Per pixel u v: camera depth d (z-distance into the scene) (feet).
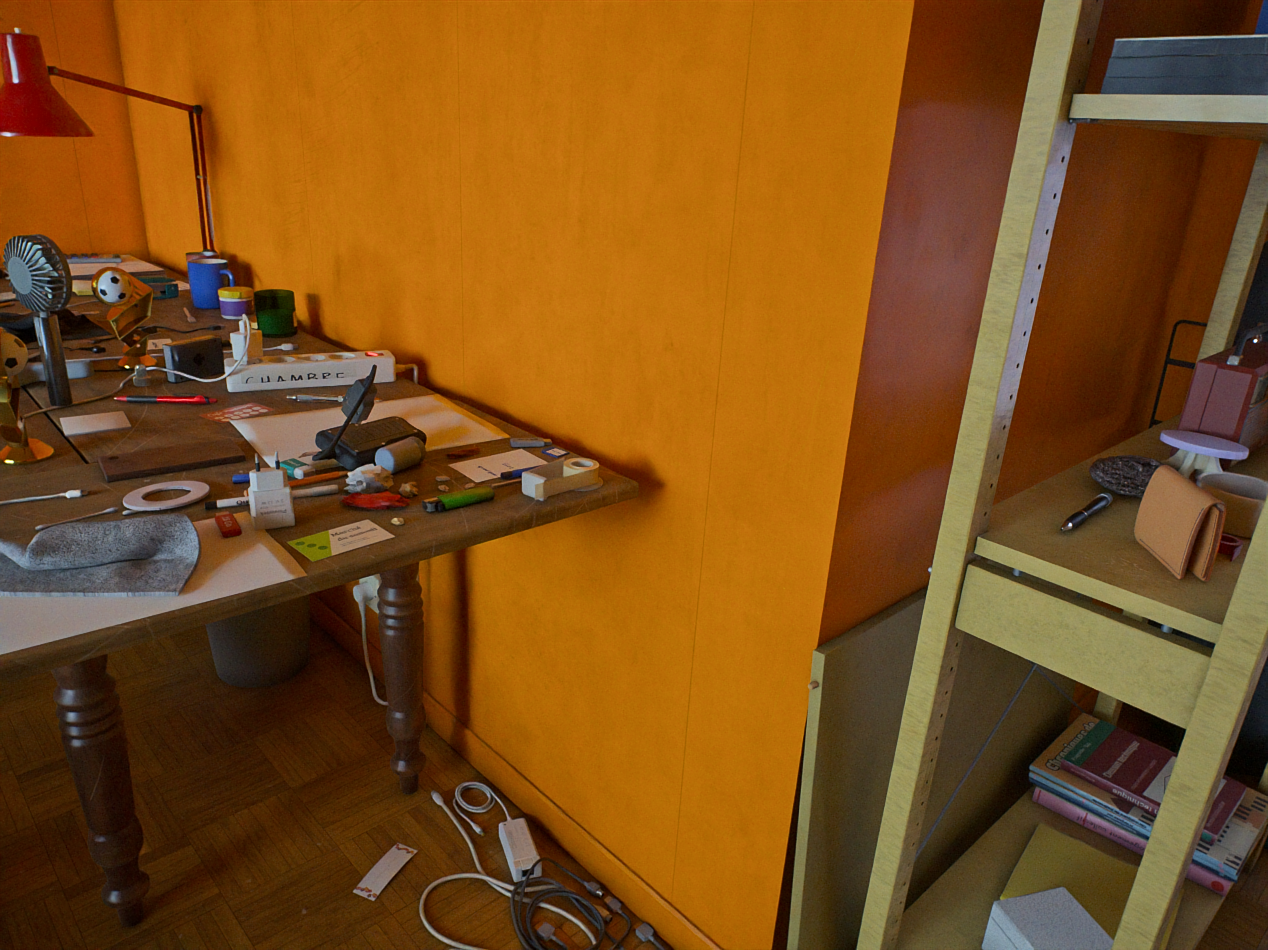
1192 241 4.763
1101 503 3.331
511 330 4.267
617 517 3.983
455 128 4.246
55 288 3.955
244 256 6.515
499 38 3.864
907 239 2.857
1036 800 4.853
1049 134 2.573
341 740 5.692
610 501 3.489
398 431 3.726
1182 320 4.797
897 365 3.057
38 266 3.777
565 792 4.827
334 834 4.945
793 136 2.888
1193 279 4.974
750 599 3.485
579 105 3.589
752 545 3.414
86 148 7.601
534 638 4.718
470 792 5.306
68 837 4.834
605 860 4.629
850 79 2.699
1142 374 4.877
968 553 3.089
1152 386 5.063
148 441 3.736
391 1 4.409
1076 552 3.006
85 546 2.641
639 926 4.439
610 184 3.556
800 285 2.994
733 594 3.548
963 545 3.058
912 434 3.284
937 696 3.305
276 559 2.782
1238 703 2.532
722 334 3.295
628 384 3.736
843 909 3.901
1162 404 5.302
